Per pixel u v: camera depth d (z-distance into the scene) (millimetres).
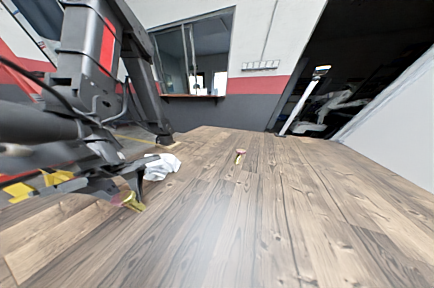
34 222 173
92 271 126
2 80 824
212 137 573
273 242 155
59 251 142
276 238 160
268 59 1174
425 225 181
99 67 162
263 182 268
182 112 2114
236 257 140
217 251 145
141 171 210
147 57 256
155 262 134
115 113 183
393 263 138
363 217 192
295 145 494
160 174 265
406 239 162
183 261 135
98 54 158
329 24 2075
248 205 209
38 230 163
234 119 1807
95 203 206
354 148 461
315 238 161
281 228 173
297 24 957
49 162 88
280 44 1071
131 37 218
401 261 140
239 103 1601
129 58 237
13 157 79
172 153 398
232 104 1649
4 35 751
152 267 130
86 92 146
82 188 138
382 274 129
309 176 293
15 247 144
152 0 1193
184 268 130
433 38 2121
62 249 144
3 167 78
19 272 124
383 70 2594
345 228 175
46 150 85
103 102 177
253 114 1636
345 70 2803
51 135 120
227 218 185
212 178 278
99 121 153
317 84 3157
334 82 2932
